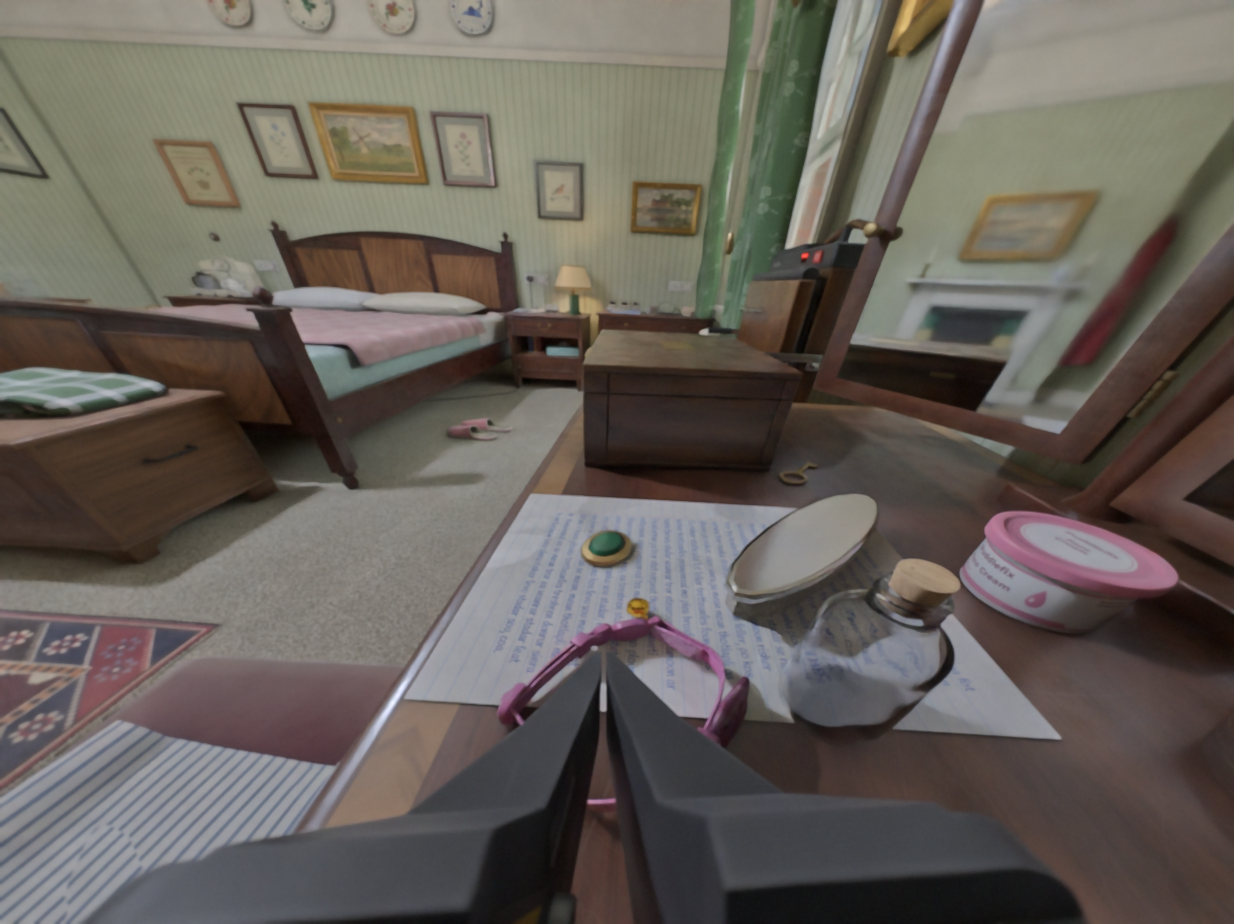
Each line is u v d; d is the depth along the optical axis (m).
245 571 1.097
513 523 0.274
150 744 0.349
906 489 0.353
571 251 2.866
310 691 0.415
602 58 2.261
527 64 2.299
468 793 0.052
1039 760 0.149
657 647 0.186
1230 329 0.306
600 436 0.346
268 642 0.893
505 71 2.320
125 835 0.298
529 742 0.064
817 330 0.709
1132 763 0.149
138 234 2.916
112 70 2.388
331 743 0.370
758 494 0.332
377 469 1.696
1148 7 0.227
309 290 2.664
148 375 1.268
